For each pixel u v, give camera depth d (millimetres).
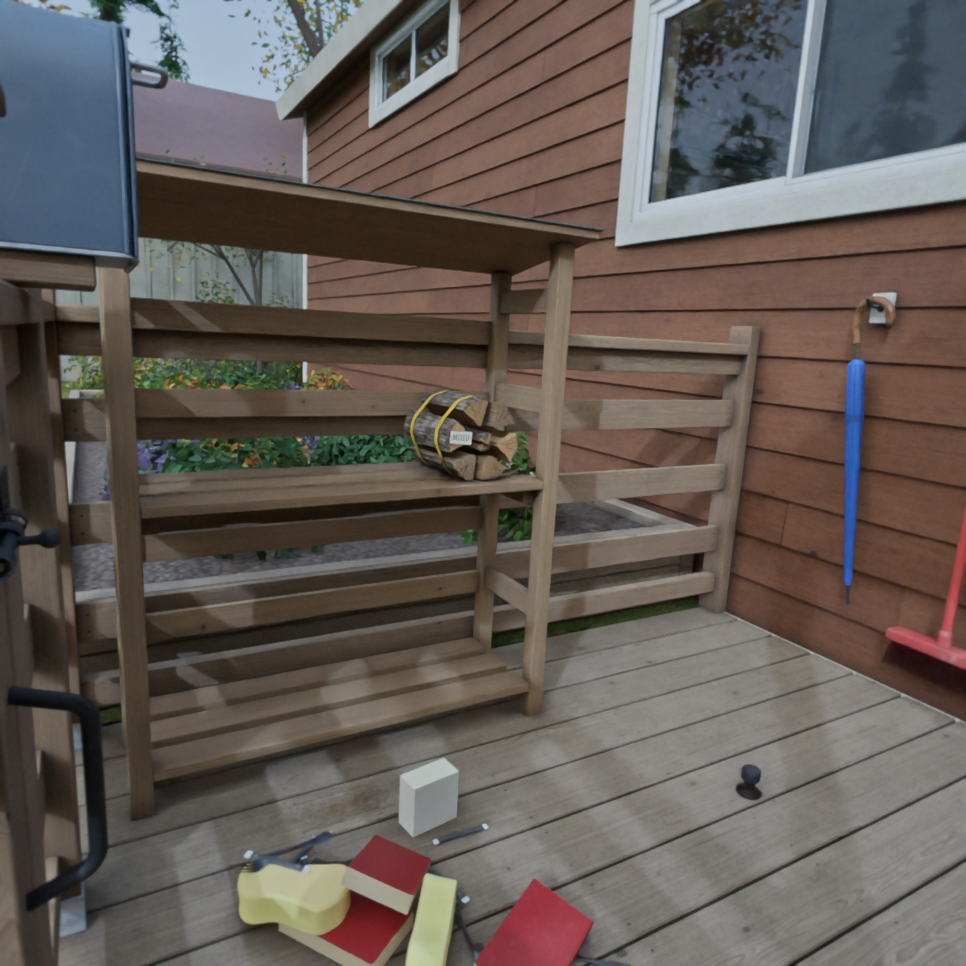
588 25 3003
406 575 1861
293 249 1504
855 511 1997
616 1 2829
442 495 1486
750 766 1471
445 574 1865
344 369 6099
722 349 2226
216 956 1028
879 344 1968
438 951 968
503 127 3624
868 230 1979
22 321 632
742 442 2359
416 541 2339
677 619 2400
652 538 2287
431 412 1742
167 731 1430
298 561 2075
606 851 1283
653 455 2783
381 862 1117
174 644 1717
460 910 1134
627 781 1492
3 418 451
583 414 2047
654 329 2745
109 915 1089
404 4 4350
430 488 1470
